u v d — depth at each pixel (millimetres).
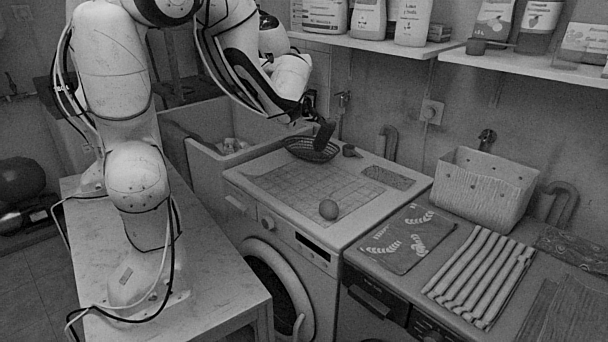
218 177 1403
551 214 1108
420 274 885
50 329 1708
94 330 763
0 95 2087
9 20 1992
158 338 747
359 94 1494
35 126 2265
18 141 2232
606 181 975
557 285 848
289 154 1463
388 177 1278
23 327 1717
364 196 1189
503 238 957
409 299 832
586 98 943
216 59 2223
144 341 741
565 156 1025
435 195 1123
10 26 2004
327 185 1250
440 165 1075
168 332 759
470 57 903
